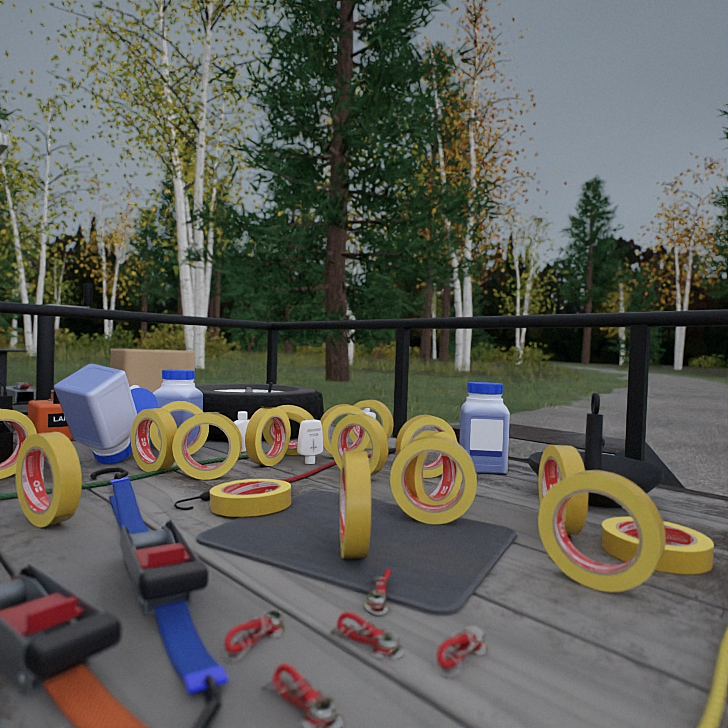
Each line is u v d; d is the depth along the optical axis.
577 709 0.327
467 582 0.493
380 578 0.459
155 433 0.998
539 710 0.325
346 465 0.519
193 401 1.118
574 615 0.446
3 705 0.315
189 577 0.410
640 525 0.470
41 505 0.633
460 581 0.495
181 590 0.407
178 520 0.653
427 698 0.335
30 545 0.560
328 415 1.038
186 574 0.410
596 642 0.406
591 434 0.816
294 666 0.361
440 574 0.509
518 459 1.105
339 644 0.394
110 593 0.458
